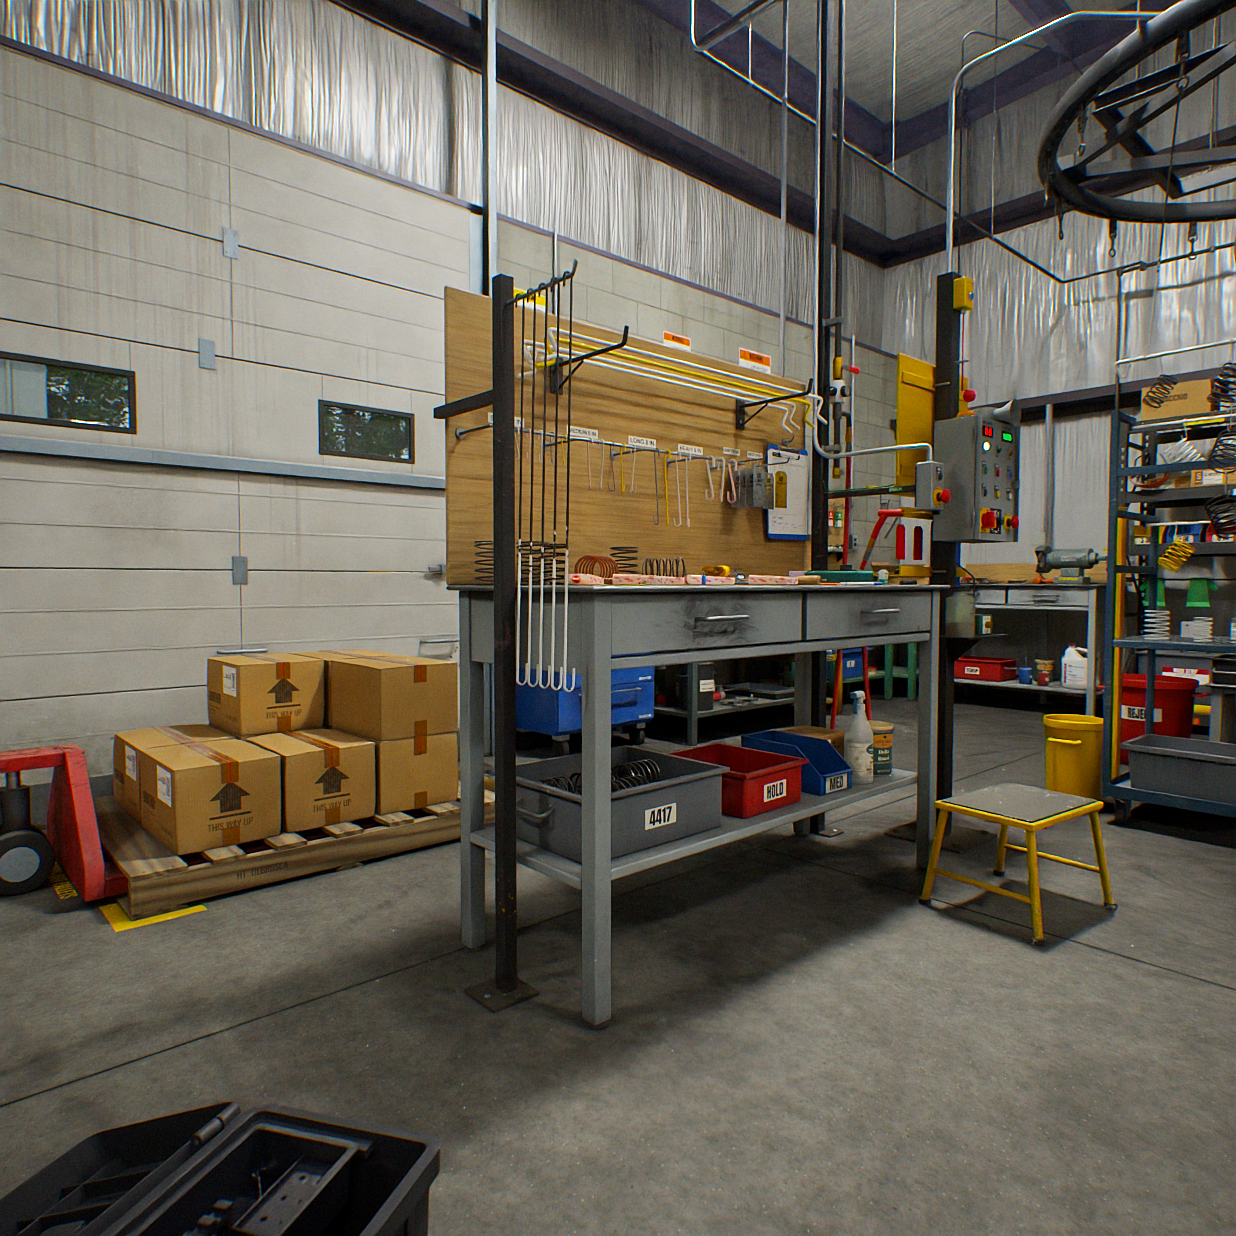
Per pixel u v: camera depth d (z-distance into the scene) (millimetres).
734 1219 1170
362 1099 1442
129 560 3174
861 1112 1407
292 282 3600
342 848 2585
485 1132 1355
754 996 1802
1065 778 3255
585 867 1668
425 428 4051
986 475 2715
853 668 6112
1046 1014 1728
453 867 2618
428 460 4067
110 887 2307
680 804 1940
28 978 1882
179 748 2657
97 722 3120
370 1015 1722
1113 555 3040
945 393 2857
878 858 2706
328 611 3705
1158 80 3022
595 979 1656
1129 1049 1598
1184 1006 1761
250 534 3470
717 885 2464
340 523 3730
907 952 2017
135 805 2708
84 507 3071
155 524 3230
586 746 1655
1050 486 6115
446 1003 1771
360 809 2731
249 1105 1425
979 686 6768
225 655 3419
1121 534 3419
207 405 3386
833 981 1870
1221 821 3129
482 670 2006
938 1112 1407
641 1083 1488
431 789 2897
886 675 6343
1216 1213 1182
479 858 2017
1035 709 5906
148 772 2568
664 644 1764
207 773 2406
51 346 3026
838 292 2850
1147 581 5198
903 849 2798
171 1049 1596
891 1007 1756
